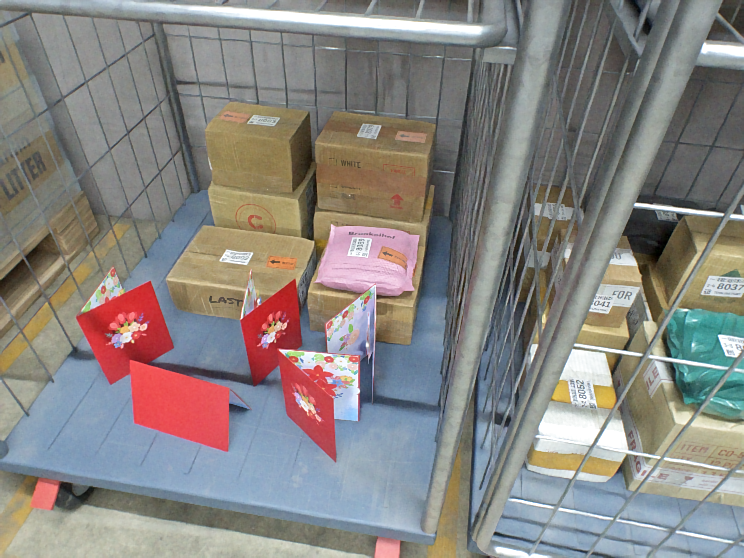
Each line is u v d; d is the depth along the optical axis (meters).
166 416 0.871
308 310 1.025
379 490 0.821
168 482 0.822
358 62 1.206
